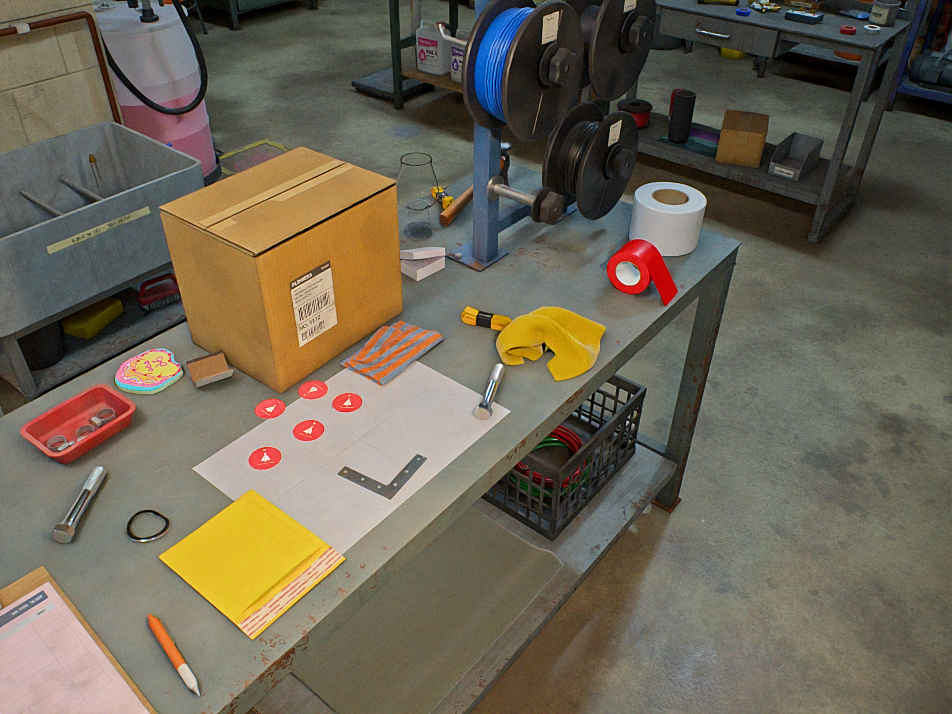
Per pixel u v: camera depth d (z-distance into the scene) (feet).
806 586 6.874
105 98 9.586
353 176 4.614
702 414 8.623
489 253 5.577
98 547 3.624
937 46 16.486
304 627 3.310
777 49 10.704
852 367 9.303
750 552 7.157
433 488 3.934
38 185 9.144
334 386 4.542
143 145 9.230
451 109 15.655
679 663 6.286
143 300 9.296
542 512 6.655
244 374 4.620
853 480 7.872
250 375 4.587
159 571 3.524
